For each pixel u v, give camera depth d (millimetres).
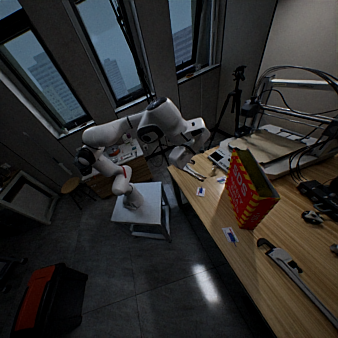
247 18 1151
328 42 585
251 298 430
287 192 608
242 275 469
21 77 1435
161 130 410
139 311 975
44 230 1950
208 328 814
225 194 703
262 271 460
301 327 361
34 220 1919
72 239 1656
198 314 867
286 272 429
